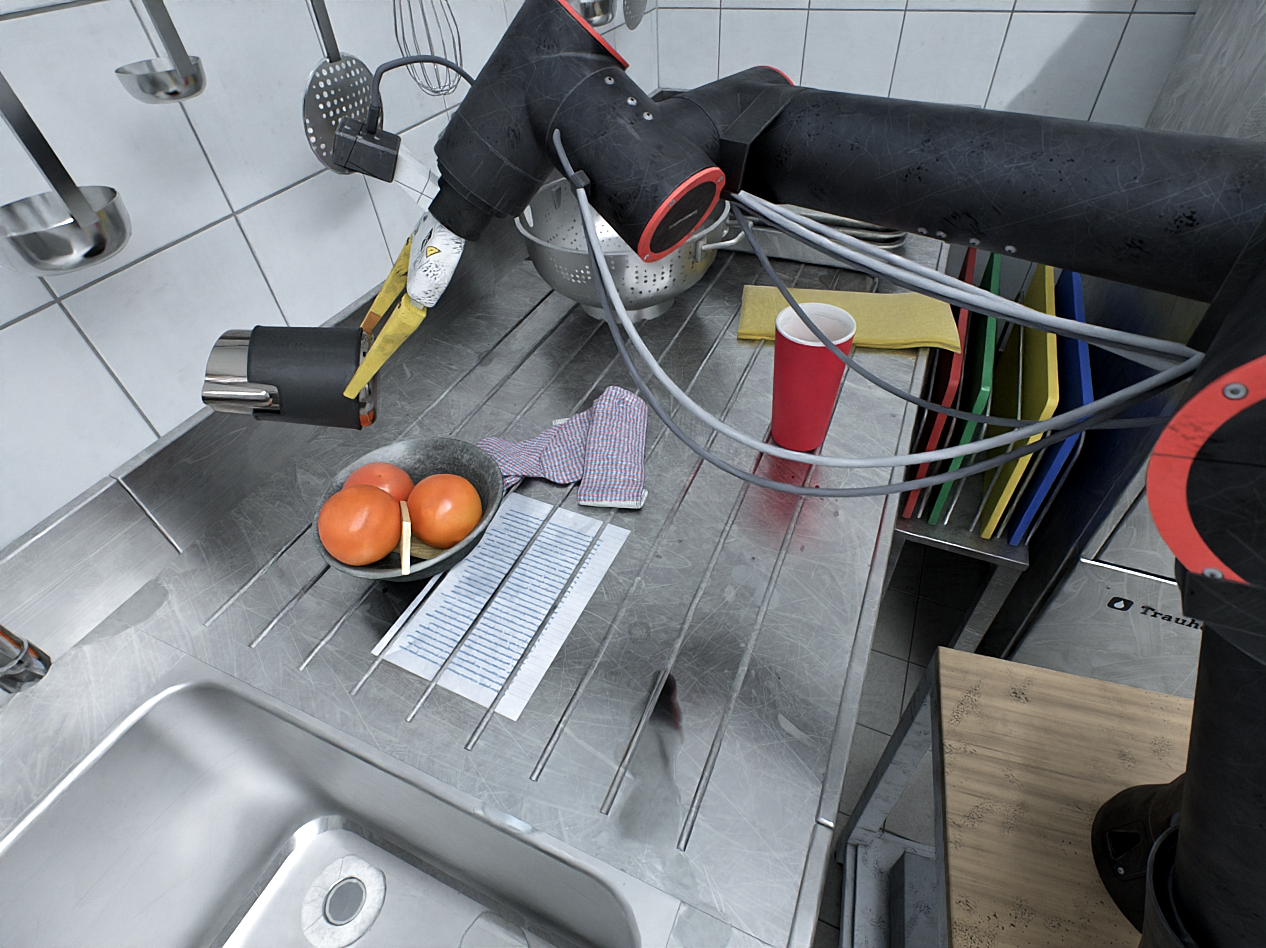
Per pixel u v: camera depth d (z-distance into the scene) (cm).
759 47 148.0
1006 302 36.9
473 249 108.0
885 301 102.8
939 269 109.9
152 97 52.5
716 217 103.8
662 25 153.3
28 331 57.1
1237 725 28.1
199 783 67.6
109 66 57.8
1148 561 96.5
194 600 68.4
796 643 60.8
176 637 65.1
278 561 71.7
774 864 47.7
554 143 43.2
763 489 75.5
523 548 70.9
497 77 44.1
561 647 61.9
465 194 48.0
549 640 62.3
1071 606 108.1
